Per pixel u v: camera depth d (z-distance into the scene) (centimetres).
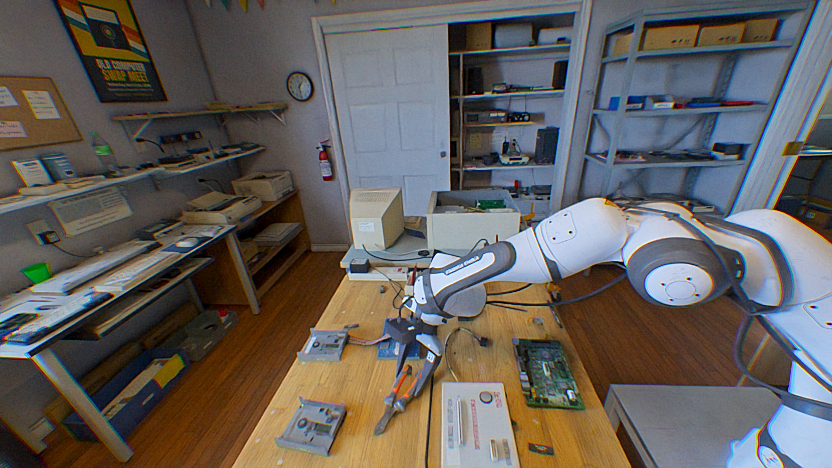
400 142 269.9
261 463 65.6
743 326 43.0
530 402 73.3
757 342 181.1
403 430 70.3
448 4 219.5
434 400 76.8
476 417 65.5
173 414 159.6
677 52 181.7
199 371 184.9
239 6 234.2
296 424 71.7
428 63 240.9
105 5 181.0
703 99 215.7
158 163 213.4
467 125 299.1
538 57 292.3
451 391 71.5
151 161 208.5
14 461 116.8
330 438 68.5
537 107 313.1
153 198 209.6
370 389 80.7
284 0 229.6
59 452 144.9
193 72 242.8
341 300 117.4
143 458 140.2
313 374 86.2
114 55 185.5
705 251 37.5
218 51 249.5
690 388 76.4
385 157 276.9
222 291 235.9
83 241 169.9
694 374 163.9
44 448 145.3
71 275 143.6
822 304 37.2
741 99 211.3
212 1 234.5
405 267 131.0
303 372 87.1
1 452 113.7
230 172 282.0
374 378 83.8
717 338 185.6
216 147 265.7
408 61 241.7
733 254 37.4
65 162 155.4
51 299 133.3
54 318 115.5
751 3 169.1
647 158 224.5
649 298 41.8
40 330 110.1
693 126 237.2
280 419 74.5
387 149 274.3
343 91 255.9
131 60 195.3
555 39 258.9
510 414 72.4
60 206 159.7
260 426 73.1
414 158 274.7
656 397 74.8
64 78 162.2
